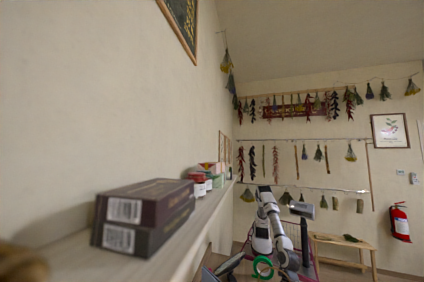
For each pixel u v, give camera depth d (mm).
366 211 2116
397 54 2047
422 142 2022
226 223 1908
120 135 343
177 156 617
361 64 2279
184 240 232
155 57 479
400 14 1484
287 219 2394
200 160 912
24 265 90
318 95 2484
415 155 2036
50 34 223
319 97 2475
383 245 2019
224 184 701
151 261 185
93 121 284
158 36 497
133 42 387
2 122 178
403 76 2180
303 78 2587
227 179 825
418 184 1967
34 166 205
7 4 183
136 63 396
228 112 2270
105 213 210
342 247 2146
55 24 229
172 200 237
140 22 413
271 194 886
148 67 444
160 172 497
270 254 1060
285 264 588
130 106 374
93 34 286
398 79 2194
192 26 789
